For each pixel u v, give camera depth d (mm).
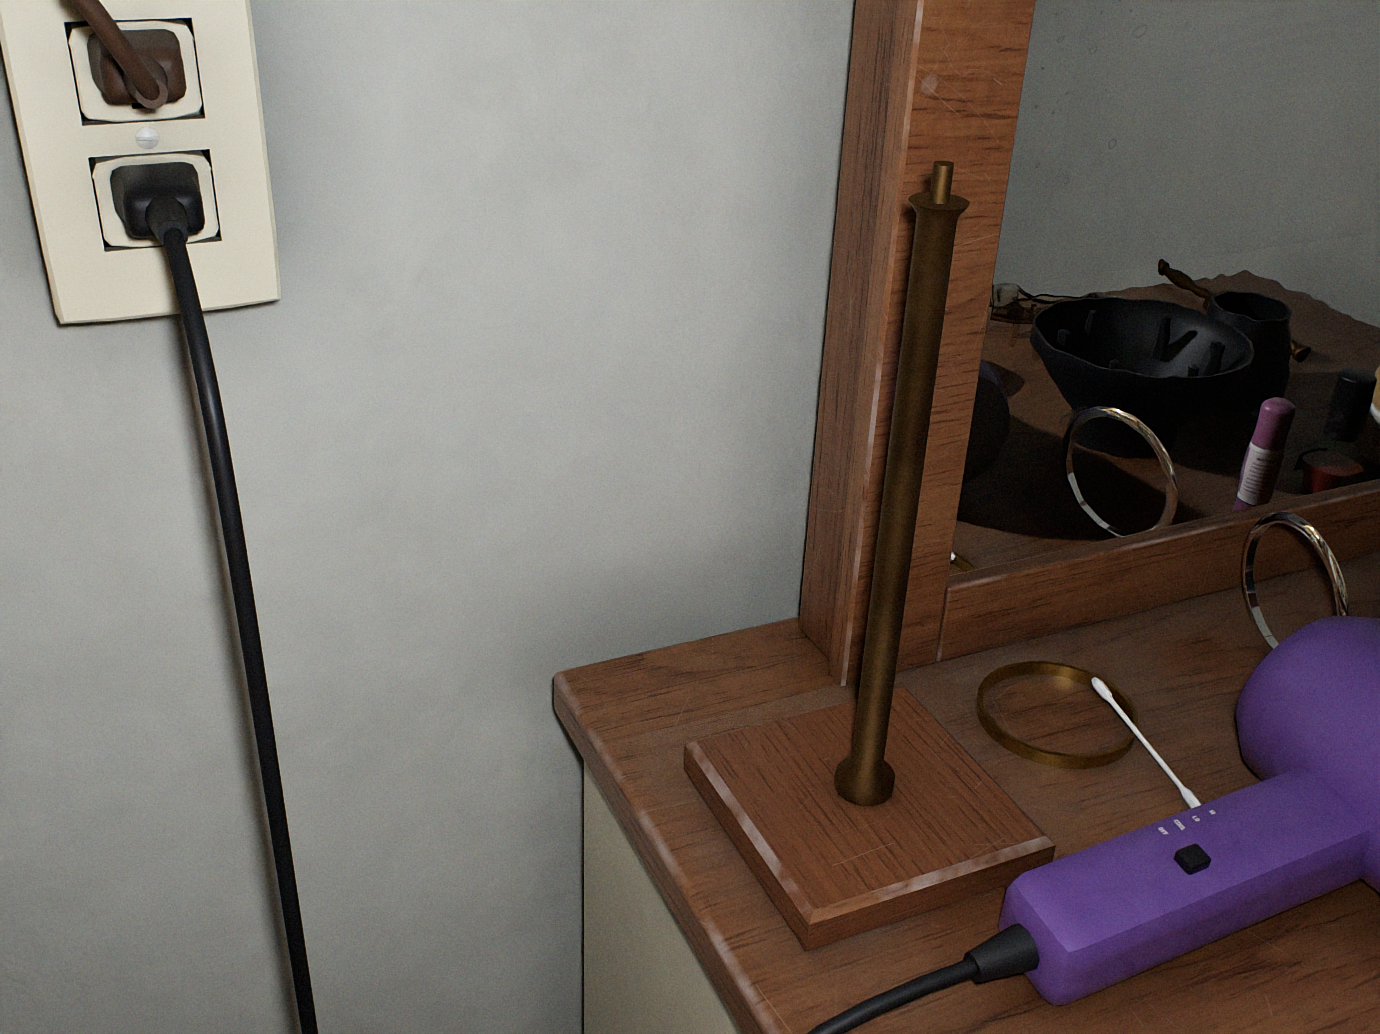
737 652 610
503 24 487
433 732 621
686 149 539
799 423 626
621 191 536
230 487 379
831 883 463
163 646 545
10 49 392
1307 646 497
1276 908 462
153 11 403
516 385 556
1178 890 440
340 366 521
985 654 616
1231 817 464
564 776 667
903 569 455
